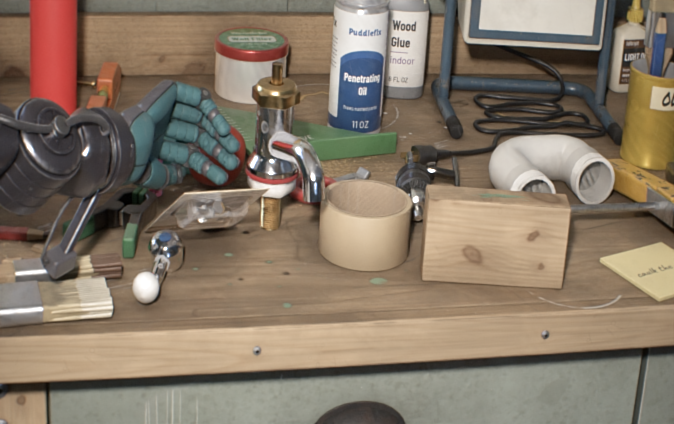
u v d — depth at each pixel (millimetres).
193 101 1286
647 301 1338
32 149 1093
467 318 1279
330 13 1815
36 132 1090
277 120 1349
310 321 1242
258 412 1311
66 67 1555
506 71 1901
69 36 1546
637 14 1857
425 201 1329
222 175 1313
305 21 1799
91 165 1150
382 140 1598
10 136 1078
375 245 1330
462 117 1738
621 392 1418
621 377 1411
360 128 1641
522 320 1295
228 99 1714
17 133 1085
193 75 1784
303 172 1289
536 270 1334
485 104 1770
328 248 1346
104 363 1196
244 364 1233
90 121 1138
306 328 1237
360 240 1326
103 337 1187
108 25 1730
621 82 1877
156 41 1754
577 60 1924
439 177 1510
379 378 1334
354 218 1320
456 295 1313
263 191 1283
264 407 1311
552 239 1324
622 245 1447
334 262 1344
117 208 1364
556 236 1323
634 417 1447
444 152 1595
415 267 1357
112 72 1633
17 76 1720
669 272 1390
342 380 1324
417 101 1774
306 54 1815
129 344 1196
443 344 1281
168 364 1213
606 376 1406
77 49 1729
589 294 1341
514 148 1526
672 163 1596
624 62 1868
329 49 1821
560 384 1394
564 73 1925
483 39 1704
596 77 1932
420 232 1429
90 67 1742
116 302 1237
